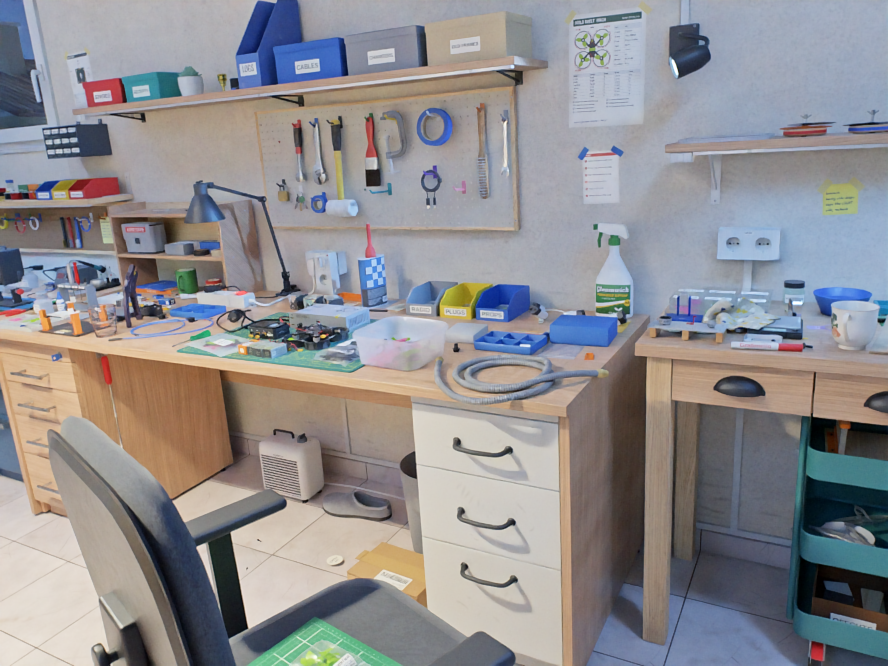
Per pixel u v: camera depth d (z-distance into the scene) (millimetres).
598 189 2039
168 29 2667
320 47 2110
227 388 3036
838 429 1631
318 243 2588
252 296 2491
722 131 1843
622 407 1851
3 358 2476
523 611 1655
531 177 2128
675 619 1879
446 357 1777
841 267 1793
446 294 2185
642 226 2007
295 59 2164
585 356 1706
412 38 1960
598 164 2020
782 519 2032
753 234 1831
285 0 2288
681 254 1975
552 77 2019
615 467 1832
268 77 2247
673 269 1996
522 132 2105
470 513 1655
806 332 1583
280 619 1275
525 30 1926
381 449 2702
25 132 3252
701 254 1949
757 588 1979
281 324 2054
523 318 2090
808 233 1809
